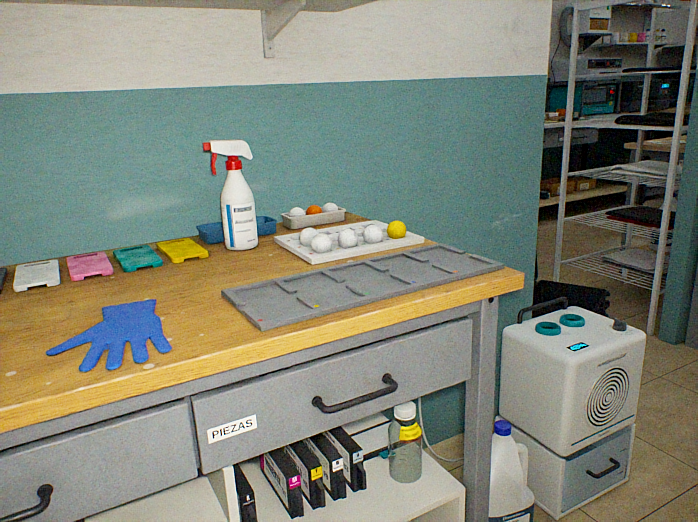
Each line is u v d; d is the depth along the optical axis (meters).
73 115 1.146
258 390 0.792
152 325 0.804
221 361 0.728
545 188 5.059
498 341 1.961
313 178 1.450
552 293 3.061
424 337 0.925
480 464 1.093
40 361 0.719
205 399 0.755
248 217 1.167
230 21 1.252
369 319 0.831
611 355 1.479
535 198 1.875
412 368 0.929
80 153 1.169
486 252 1.824
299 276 0.981
